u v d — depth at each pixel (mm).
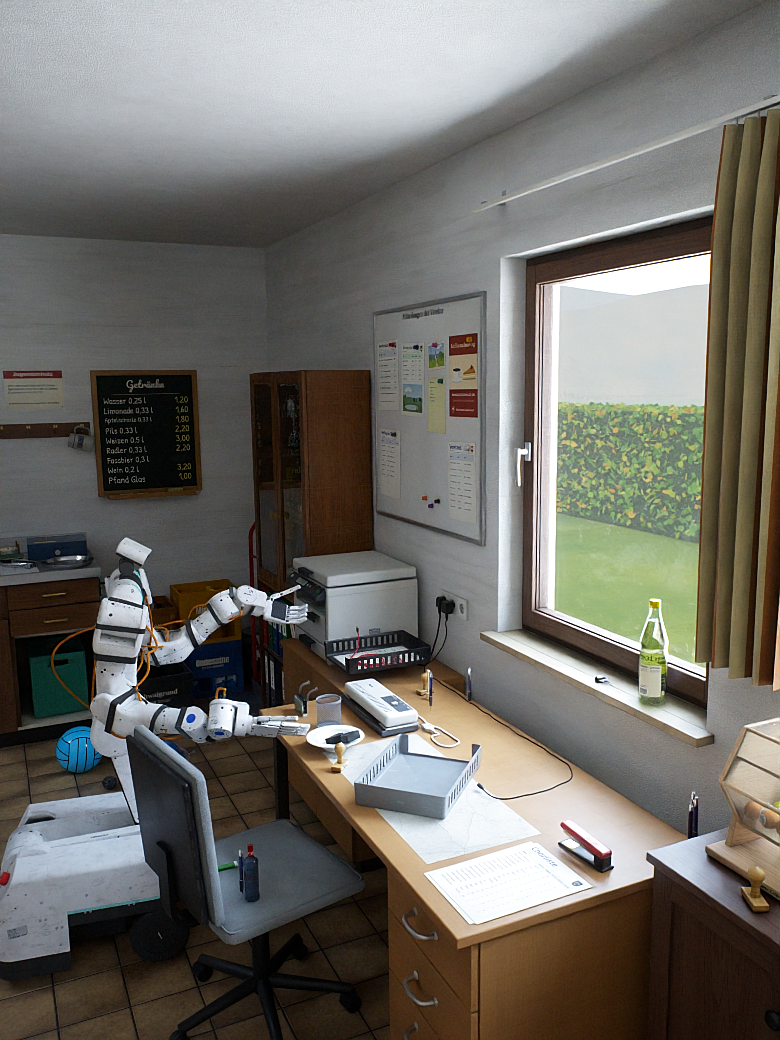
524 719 3037
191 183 3565
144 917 2794
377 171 3402
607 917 1932
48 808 3079
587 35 2086
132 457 5117
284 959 2703
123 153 3093
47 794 4009
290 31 2041
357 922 3029
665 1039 1874
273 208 4093
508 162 2857
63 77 2326
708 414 2007
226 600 3185
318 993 2679
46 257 4790
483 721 2873
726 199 1936
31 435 4865
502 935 1801
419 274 3486
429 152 3130
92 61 2214
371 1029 2528
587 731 2710
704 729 2252
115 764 2881
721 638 2048
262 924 2288
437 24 2011
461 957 1830
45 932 2691
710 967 1743
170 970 2793
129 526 5179
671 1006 1859
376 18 1974
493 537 3129
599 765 2668
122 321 5002
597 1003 1956
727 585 2029
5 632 4388
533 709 2979
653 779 2448
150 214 4200
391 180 3556
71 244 4834
